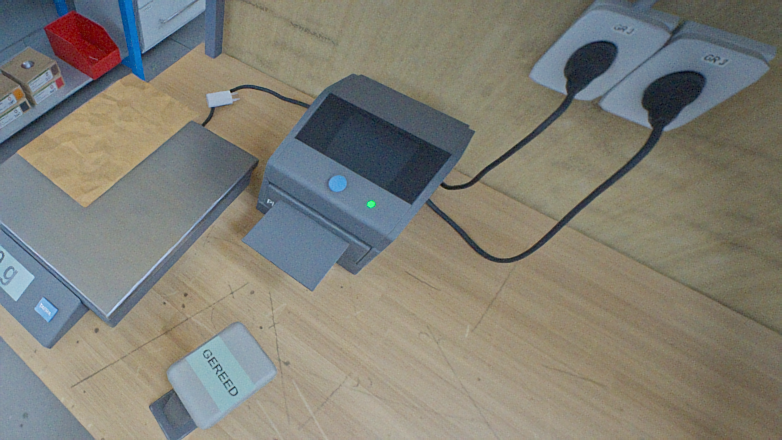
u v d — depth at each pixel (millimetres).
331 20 574
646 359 451
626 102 389
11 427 1243
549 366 449
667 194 453
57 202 489
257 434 419
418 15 492
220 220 557
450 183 583
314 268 444
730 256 456
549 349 459
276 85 699
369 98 458
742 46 327
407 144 453
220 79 710
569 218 396
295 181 446
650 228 491
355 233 438
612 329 469
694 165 418
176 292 503
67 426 1241
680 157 421
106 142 537
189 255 529
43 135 545
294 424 423
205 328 478
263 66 729
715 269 475
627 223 504
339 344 466
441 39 495
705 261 476
